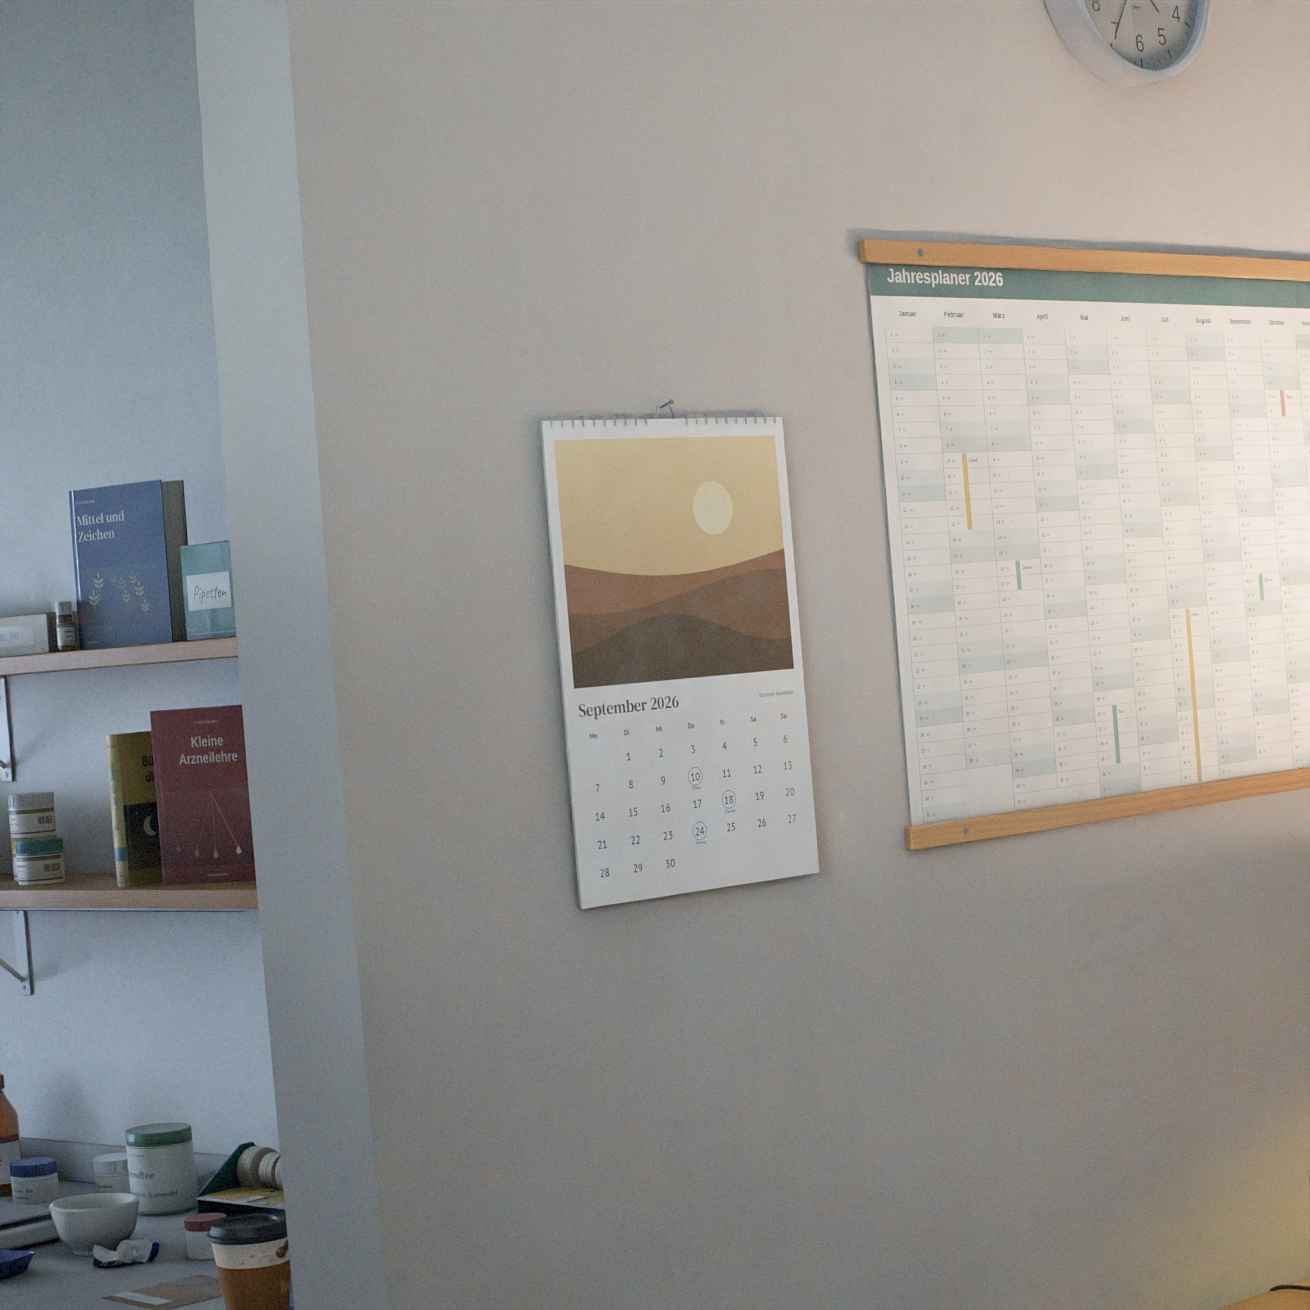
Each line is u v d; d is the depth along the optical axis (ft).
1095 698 10.468
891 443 9.867
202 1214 10.567
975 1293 9.953
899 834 9.816
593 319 9.071
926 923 9.879
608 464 9.051
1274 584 11.170
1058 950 10.296
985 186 10.246
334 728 8.398
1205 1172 10.768
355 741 8.426
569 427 8.960
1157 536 10.734
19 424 12.305
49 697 12.267
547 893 8.848
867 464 9.803
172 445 11.735
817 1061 9.527
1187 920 10.758
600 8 9.150
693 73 9.388
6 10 12.256
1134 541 10.648
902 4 10.027
